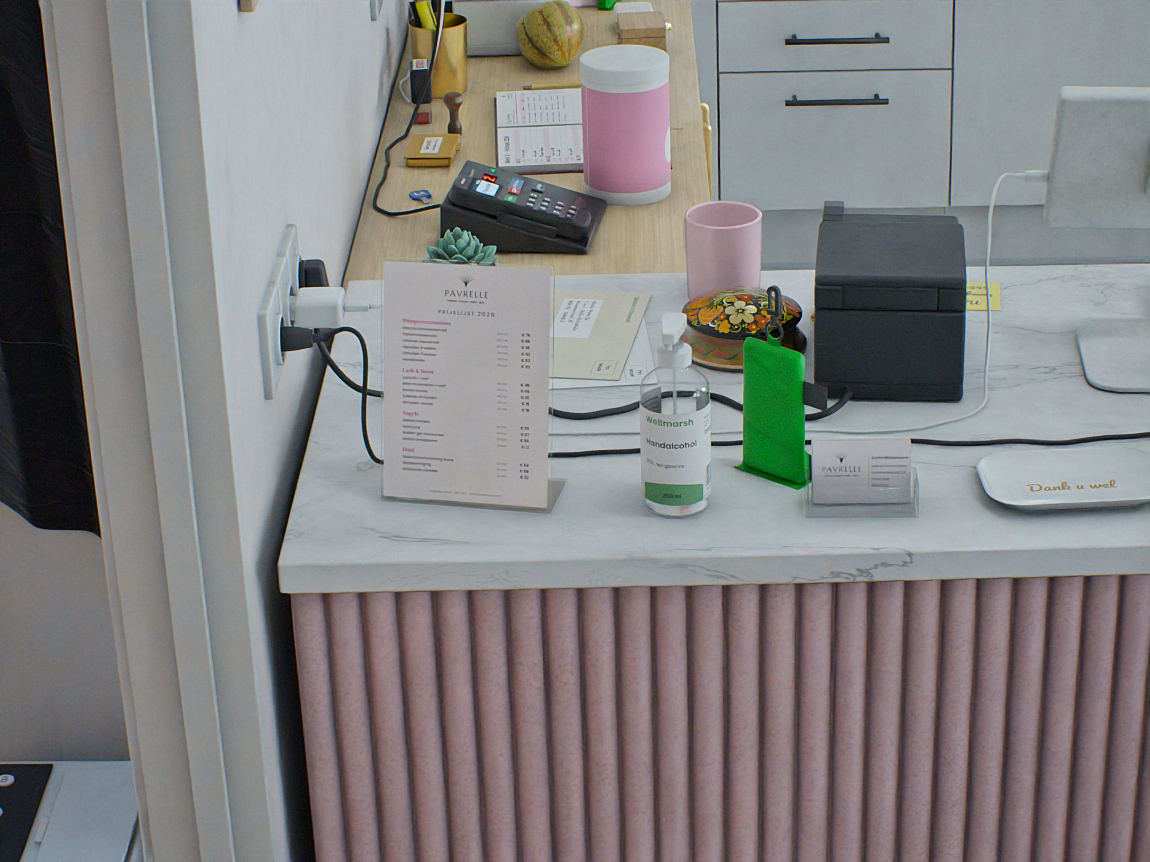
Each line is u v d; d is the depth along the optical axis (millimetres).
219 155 2010
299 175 2494
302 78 2528
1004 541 2143
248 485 2129
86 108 1889
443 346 2199
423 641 2201
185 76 1878
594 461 2306
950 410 2383
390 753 2249
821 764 2252
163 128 1895
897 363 2383
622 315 2604
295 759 2370
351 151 2960
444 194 3074
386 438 2229
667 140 3017
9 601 2620
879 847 2289
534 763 2253
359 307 2308
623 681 2221
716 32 4873
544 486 2207
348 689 2222
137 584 2061
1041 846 2291
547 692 2234
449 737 2246
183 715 2100
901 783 2271
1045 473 2248
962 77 4885
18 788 2573
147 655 2090
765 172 4972
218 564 2053
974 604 2187
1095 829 2283
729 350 2474
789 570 2143
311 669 2213
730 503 2222
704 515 2203
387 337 2208
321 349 2408
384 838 2295
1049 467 2256
